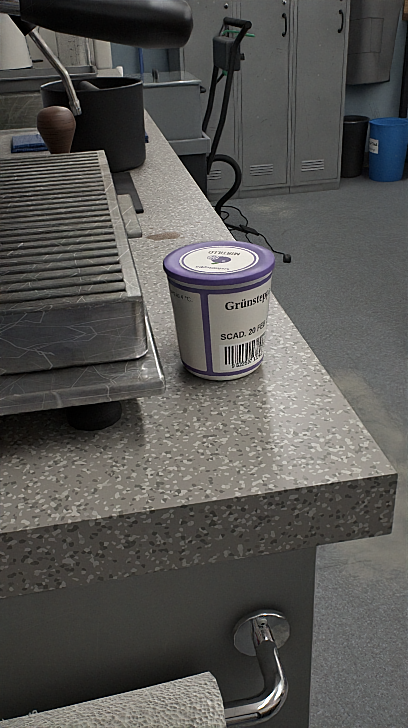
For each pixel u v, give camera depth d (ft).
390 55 14.174
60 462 1.196
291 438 1.228
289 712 1.378
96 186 1.839
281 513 1.128
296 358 1.487
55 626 1.157
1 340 1.164
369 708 4.007
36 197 1.747
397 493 5.635
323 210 12.568
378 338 8.049
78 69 6.081
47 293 1.190
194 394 1.375
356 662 4.274
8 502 1.109
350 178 14.455
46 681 1.215
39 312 1.153
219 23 11.941
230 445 1.218
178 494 1.107
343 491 1.129
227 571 1.168
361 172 14.647
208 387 1.396
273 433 1.244
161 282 1.903
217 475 1.145
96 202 1.684
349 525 1.167
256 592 1.204
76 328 1.178
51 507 1.093
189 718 1.043
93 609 1.155
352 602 4.679
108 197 1.718
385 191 13.469
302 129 13.036
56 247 1.402
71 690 1.237
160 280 1.916
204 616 1.209
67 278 1.248
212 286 1.287
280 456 1.183
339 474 1.134
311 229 11.652
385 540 5.175
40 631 1.157
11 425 1.306
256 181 13.347
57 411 1.342
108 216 1.577
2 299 1.177
